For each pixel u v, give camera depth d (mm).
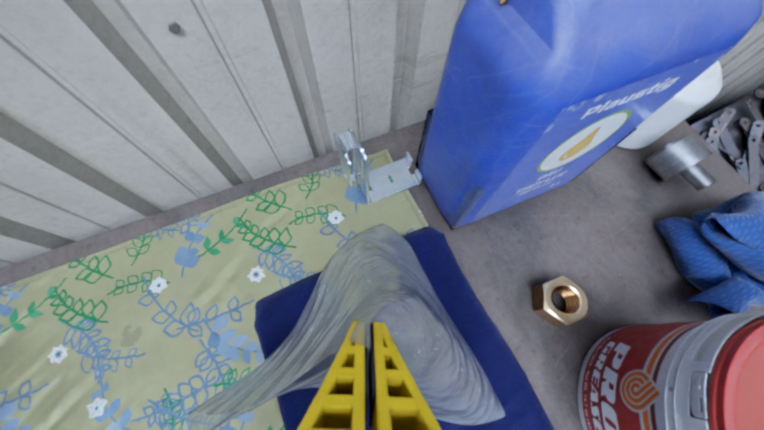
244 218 386
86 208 364
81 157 322
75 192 337
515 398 299
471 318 323
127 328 337
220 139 375
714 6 181
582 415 297
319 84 338
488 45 195
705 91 333
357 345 91
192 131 338
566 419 301
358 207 390
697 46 190
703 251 334
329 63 320
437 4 309
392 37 322
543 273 357
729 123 923
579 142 256
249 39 266
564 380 314
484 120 223
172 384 315
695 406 194
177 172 370
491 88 203
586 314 314
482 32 196
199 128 349
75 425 302
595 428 279
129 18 230
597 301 344
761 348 197
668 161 373
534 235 375
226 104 314
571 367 319
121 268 363
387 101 407
